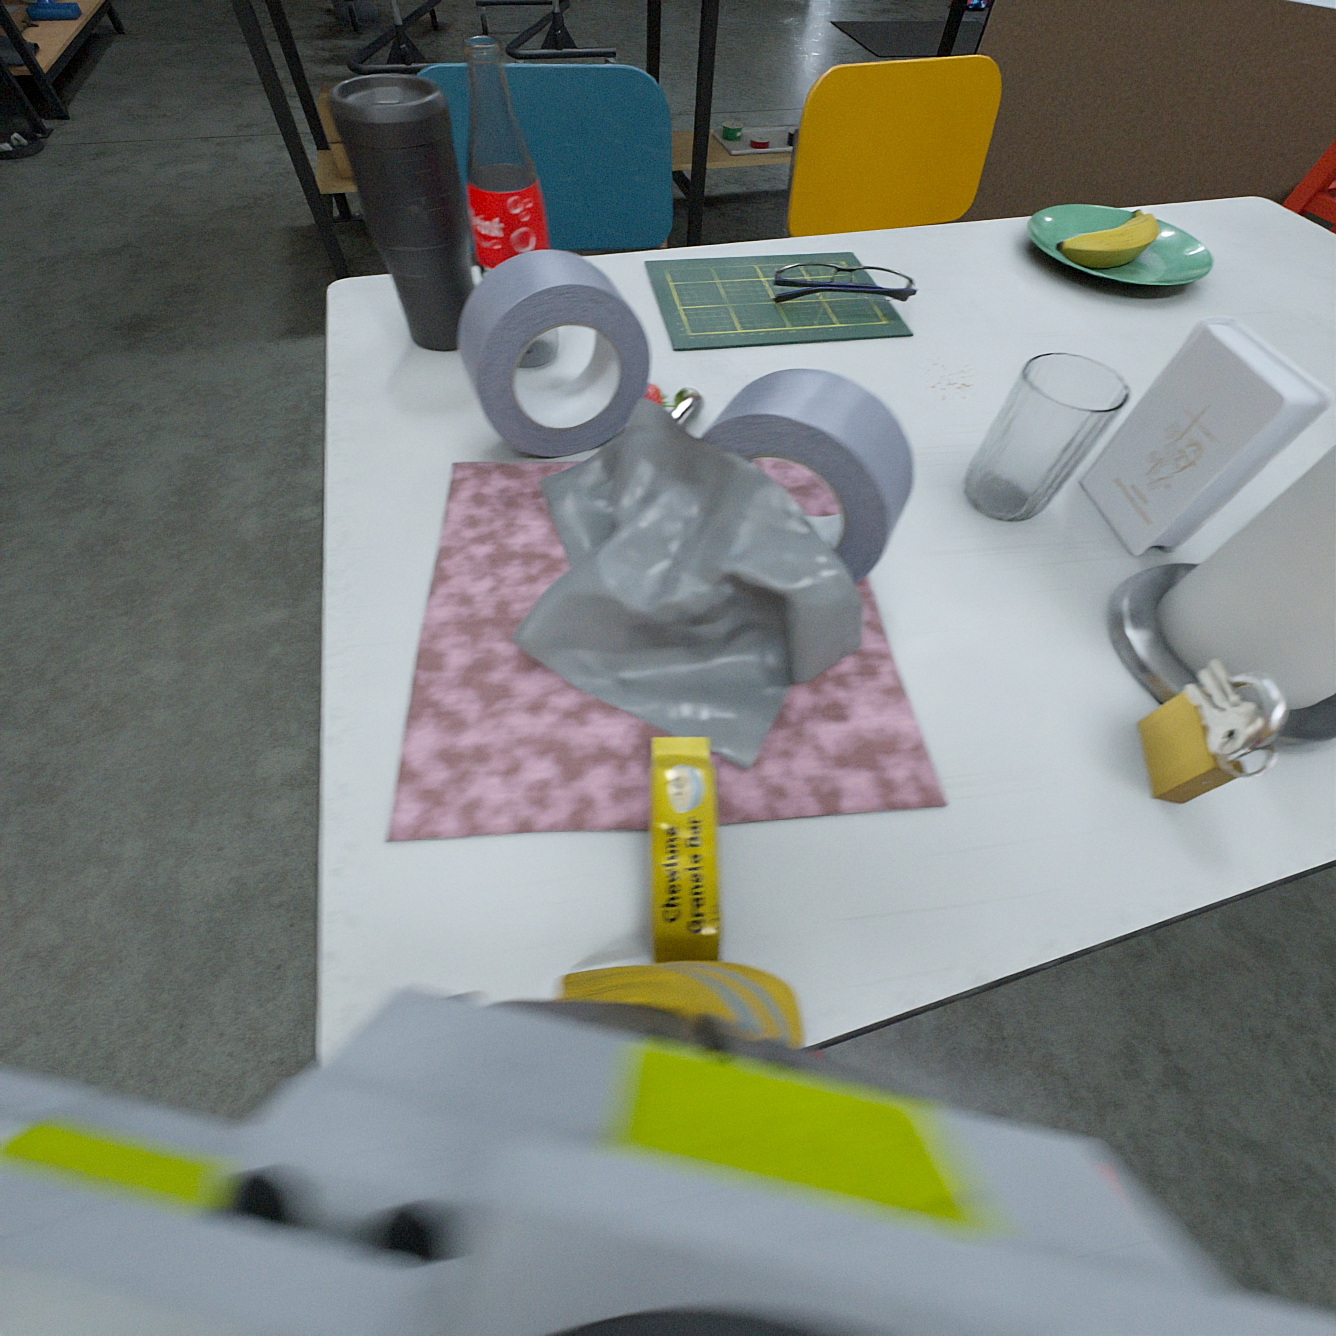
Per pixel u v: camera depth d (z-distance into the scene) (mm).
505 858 313
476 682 368
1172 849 329
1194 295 681
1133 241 675
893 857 321
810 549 330
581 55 3159
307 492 1505
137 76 3140
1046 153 1737
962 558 443
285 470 1546
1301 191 1265
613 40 3848
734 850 320
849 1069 102
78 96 2950
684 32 4018
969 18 4540
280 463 1559
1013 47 1650
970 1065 896
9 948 933
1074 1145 75
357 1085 59
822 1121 52
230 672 1215
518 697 363
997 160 1817
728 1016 162
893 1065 892
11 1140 56
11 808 1050
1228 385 374
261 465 1553
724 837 324
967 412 543
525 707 359
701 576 328
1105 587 433
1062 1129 858
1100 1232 61
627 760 343
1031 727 368
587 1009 103
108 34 3519
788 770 344
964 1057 901
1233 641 353
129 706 1165
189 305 1956
